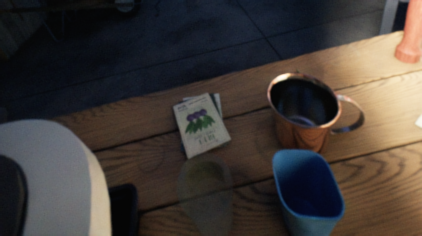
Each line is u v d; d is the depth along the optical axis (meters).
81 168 0.102
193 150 0.389
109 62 1.969
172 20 2.416
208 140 0.400
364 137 0.365
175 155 0.397
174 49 1.950
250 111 0.445
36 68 2.116
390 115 0.387
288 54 1.619
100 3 2.480
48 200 0.091
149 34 2.255
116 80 1.743
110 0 2.585
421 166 0.320
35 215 0.086
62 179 0.098
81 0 2.411
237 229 0.299
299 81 0.383
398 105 0.399
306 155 0.277
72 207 0.088
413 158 0.330
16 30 2.546
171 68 1.740
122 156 0.415
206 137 0.405
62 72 1.977
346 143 0.362
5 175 0.097
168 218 0.323
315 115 0.389
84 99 1.629
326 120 0.362
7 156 0.110
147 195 0.353
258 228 0.296
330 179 0.254
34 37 2.727
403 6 1.844
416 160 0.327
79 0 2.405
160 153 0.406
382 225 0.278
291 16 2.035
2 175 0.097
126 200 0.319
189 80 1.590
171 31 2.222
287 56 1.604
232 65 1.636
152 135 0.440
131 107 0.512
